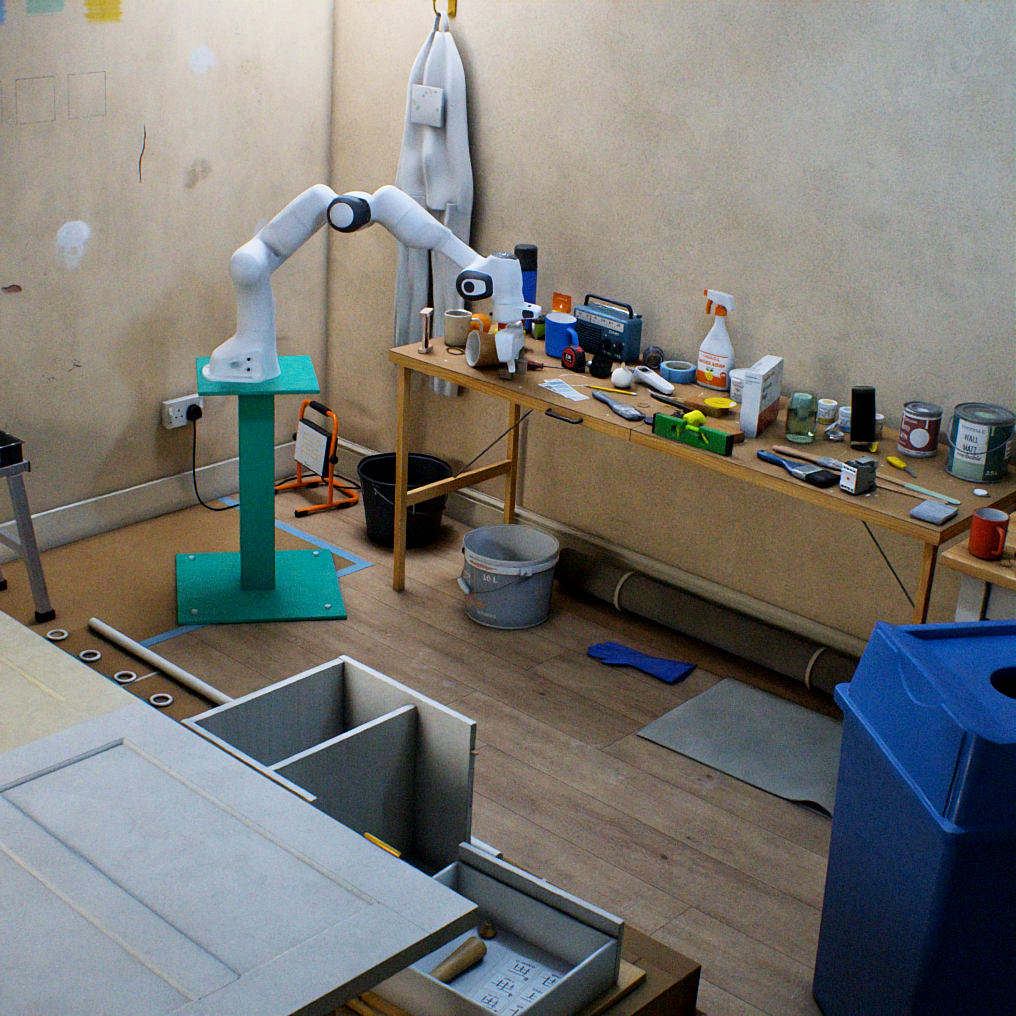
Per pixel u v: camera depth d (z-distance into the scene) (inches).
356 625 182.44
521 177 191.74
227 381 177.12
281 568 194.64
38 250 184.34
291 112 206.74
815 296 167.80
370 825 117.75
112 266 192.98
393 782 118.31
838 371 168.16
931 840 100.84
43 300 186.93
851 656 175.03
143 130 190.36
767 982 125.51
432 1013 102.57
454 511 213.21
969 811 97.71
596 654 177.79
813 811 149.93
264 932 84.04
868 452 156.69
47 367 190.15
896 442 160.06
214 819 93.95
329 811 113.80
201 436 211.61
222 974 80.09
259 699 116.69
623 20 175.62
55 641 153.16
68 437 195.47
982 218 152.28
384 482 209.65
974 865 99.40
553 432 198.48
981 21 146.86
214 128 198.26
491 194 195.74
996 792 97.81
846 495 145.16
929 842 101.16
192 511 211.23
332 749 112.12
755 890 137.56
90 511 200.42
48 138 180.75
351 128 209.80
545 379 173.31
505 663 175.66
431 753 118.00
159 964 80.45
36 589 176.32
